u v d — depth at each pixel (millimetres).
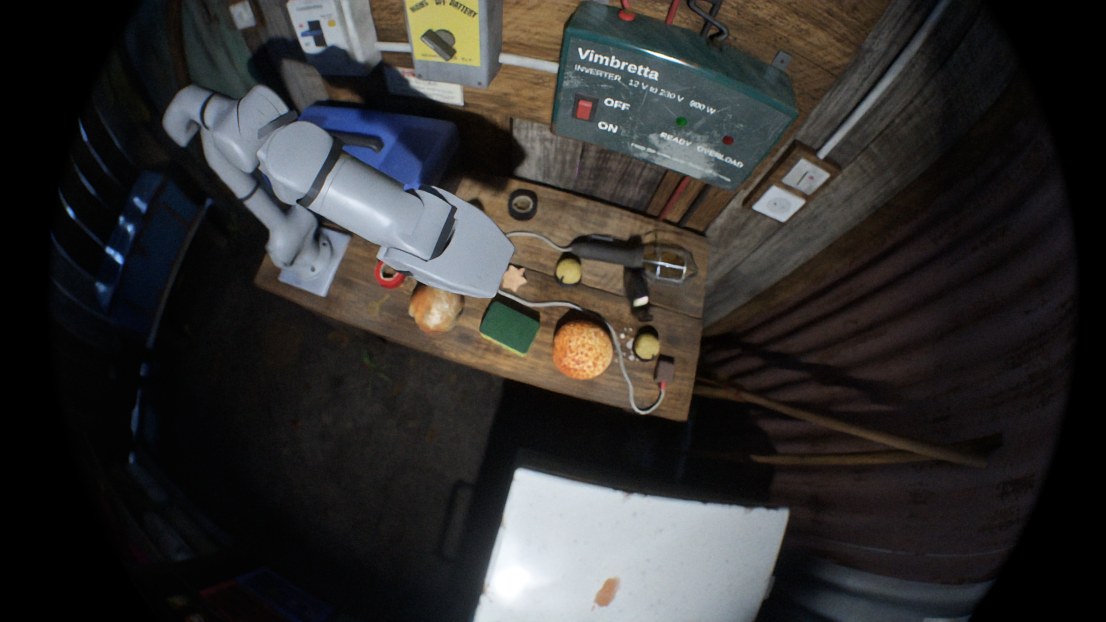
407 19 405
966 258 381
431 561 1178
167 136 897
